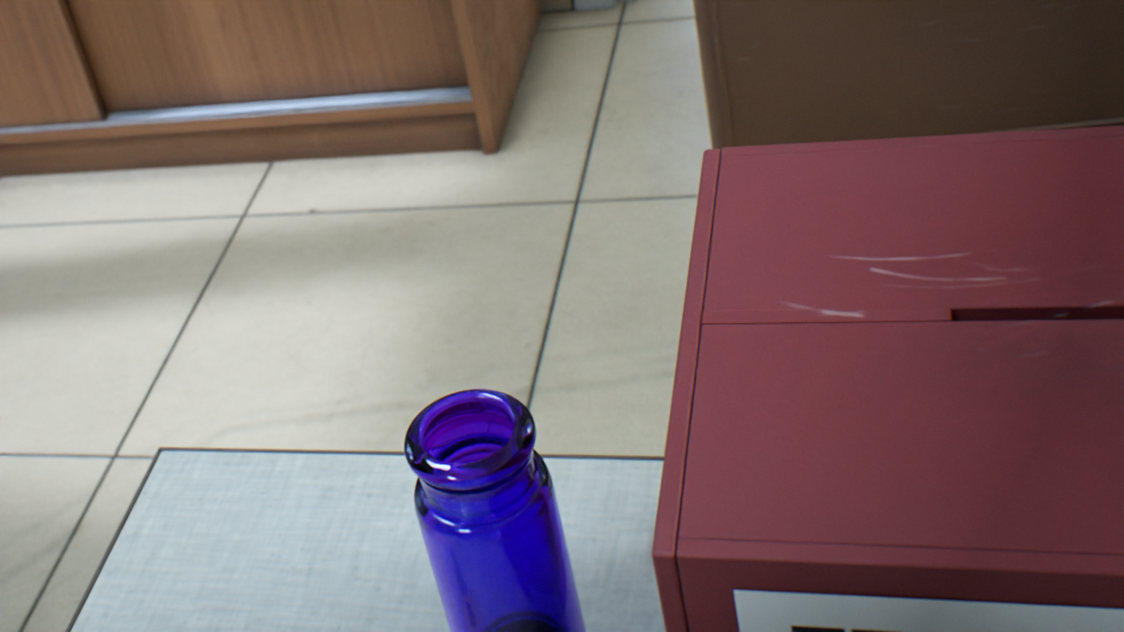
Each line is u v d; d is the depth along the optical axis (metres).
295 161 2.128
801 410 0.262
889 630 0.237
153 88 2.152
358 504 0.452
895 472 0.245
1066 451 0.240
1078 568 0.221
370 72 2.033
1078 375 0.253
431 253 1.854
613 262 1.749
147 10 2.080
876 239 0.296
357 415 1.631
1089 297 0.268
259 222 2.014
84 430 1.727
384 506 0.448
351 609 0.417
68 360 1.852
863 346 0.271
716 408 0.267
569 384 1.589
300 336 1.777
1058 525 0.228
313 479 0.466
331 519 0.449
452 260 1.831
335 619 0.416
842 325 0.277
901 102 0.724
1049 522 0.229
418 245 1.876
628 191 1.863
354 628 0.411
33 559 1.564
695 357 0.280
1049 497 0.233
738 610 0.244
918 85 0.719
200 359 1.787
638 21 2.229
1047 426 0.245
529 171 1.956
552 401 1.573
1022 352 0.260
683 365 0.279
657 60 2.117
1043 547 0.225
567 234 1.820
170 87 2.143
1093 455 0.238
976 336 0.266
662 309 1.655
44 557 1.563
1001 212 0.293
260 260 1.935
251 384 1.723
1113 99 0.702
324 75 2.057
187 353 1.804
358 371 1.695
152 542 0.460
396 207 1.962
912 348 0.268
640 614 0.392
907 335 0.271
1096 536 0.225
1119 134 0.305
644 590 0.398
